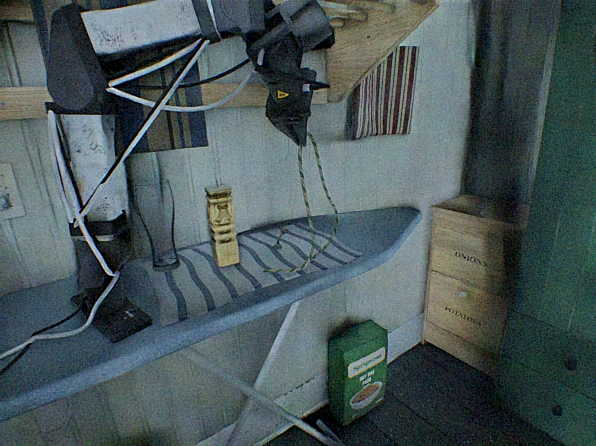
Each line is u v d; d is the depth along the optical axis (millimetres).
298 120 575
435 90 1440
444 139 1561
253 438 1276
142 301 647
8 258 723
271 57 481
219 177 967
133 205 851
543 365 1193
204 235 982
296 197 1143
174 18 461
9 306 645
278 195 1099
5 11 613
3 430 790
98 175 516
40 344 532
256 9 449
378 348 1348
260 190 1055
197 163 921
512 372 1293
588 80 925
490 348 1500
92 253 535
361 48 939
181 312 604
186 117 753
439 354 1733
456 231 1515
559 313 1116
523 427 1310
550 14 1313
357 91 1077
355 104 1091
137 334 550
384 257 812
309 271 735
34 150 707
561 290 1098
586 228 1006
